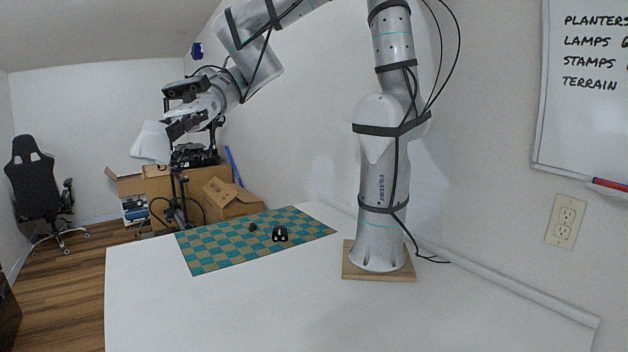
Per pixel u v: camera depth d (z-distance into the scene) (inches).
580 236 17.77
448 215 29.26
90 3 56.92
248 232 36.67
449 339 18.66
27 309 59.00
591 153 16.14
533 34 18.26
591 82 15.11
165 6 70.72
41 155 76.87
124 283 24.88
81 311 63.32
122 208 111.04
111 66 106.71
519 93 20.67
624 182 14.17
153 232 68.00
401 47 23.98
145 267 27.91
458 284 25.08
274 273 28.08
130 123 118.46
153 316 21.04
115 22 72.27
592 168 16.23
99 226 115.53
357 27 35.08
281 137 57.19
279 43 51.88
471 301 22.50
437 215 30.42
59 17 57.87
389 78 25.21
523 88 20.26
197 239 34.48
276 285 26.18
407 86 24.00
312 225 38.76
